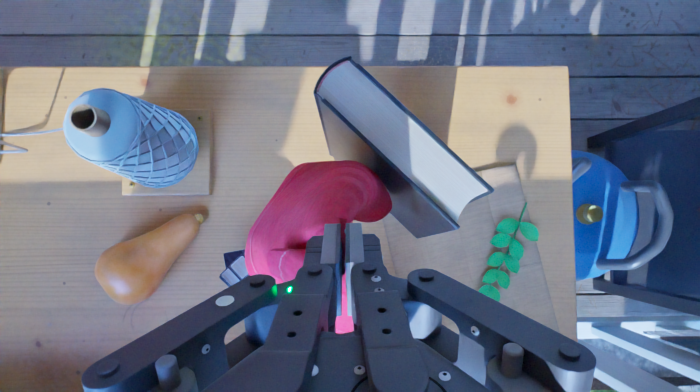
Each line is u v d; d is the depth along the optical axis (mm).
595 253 968
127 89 540
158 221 532
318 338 119
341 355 115
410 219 447
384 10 1291
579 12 1300
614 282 1157
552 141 545
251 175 537
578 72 1290
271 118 541
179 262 530
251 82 543
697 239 1167
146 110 412
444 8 1294
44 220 530
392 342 110
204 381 129
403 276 528
